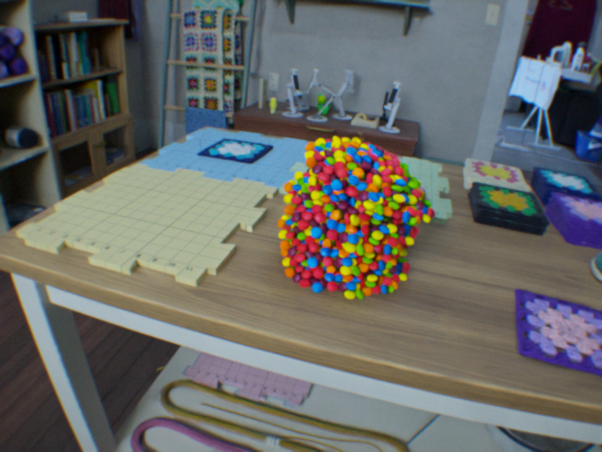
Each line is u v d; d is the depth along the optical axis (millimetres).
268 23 2543
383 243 469
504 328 456
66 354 625
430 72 2422
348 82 2369
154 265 503
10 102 1763
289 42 2566
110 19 2172
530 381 385
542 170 869
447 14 2243
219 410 932
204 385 993
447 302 493
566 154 4152
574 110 4278
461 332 446
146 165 792
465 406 445
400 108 2574
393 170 455
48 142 1811
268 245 580
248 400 966
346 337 428
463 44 2295
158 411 911
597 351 416
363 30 2414
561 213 693
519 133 4781
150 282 483
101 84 2257
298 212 470
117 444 822
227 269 521
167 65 2609
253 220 622
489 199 710
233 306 458
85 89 2184
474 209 714
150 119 3091
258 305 463
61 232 547
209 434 873
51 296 566
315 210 462
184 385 971
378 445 880
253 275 514
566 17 5414
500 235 664
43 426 1044
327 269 502
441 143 2603
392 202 430
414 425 932
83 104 2171
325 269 509
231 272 516
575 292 529
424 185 809
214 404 946
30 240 522
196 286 484
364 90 2584
